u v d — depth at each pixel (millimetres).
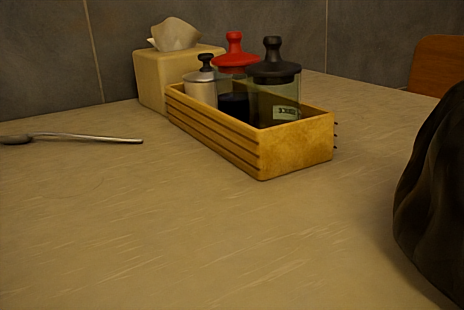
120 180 416
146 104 668
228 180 401
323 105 621
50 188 408
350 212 333
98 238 320
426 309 232
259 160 384
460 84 264
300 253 287
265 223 325
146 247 305
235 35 453
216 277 268
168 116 615
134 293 259
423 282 253
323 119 405
